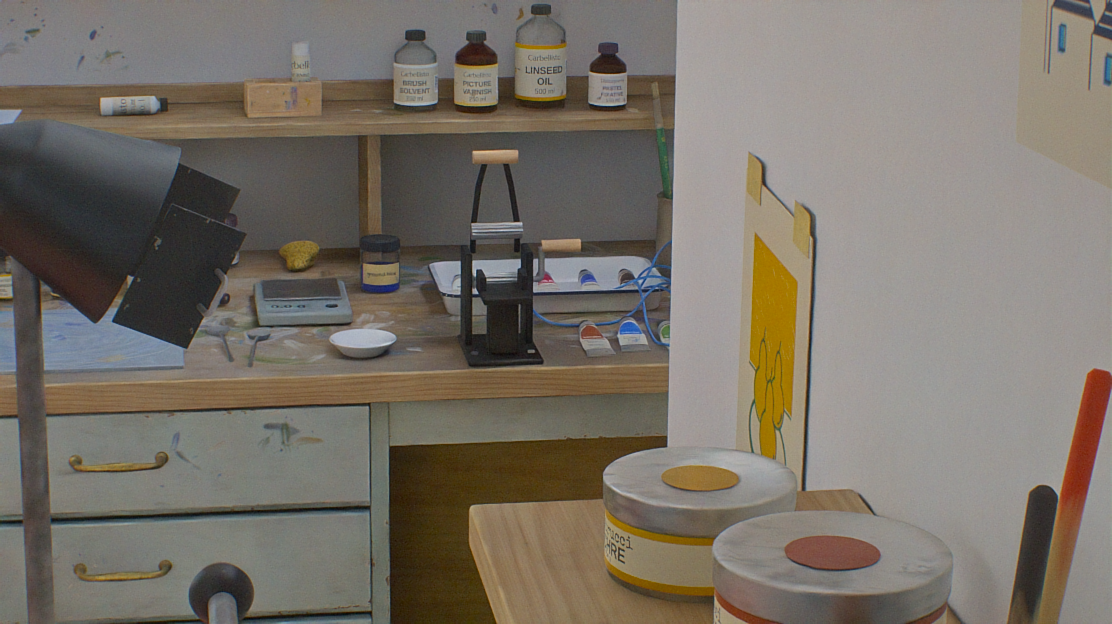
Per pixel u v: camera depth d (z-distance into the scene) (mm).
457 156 3993
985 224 1030
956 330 1072
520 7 3947
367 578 3382
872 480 1208
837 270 1259
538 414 3389
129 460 3289
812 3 1292
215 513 3710
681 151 1630
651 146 4037
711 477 1115
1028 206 977
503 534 1167
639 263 3782
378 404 3345
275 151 3946
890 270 1167
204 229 1880
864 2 1196
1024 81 970
